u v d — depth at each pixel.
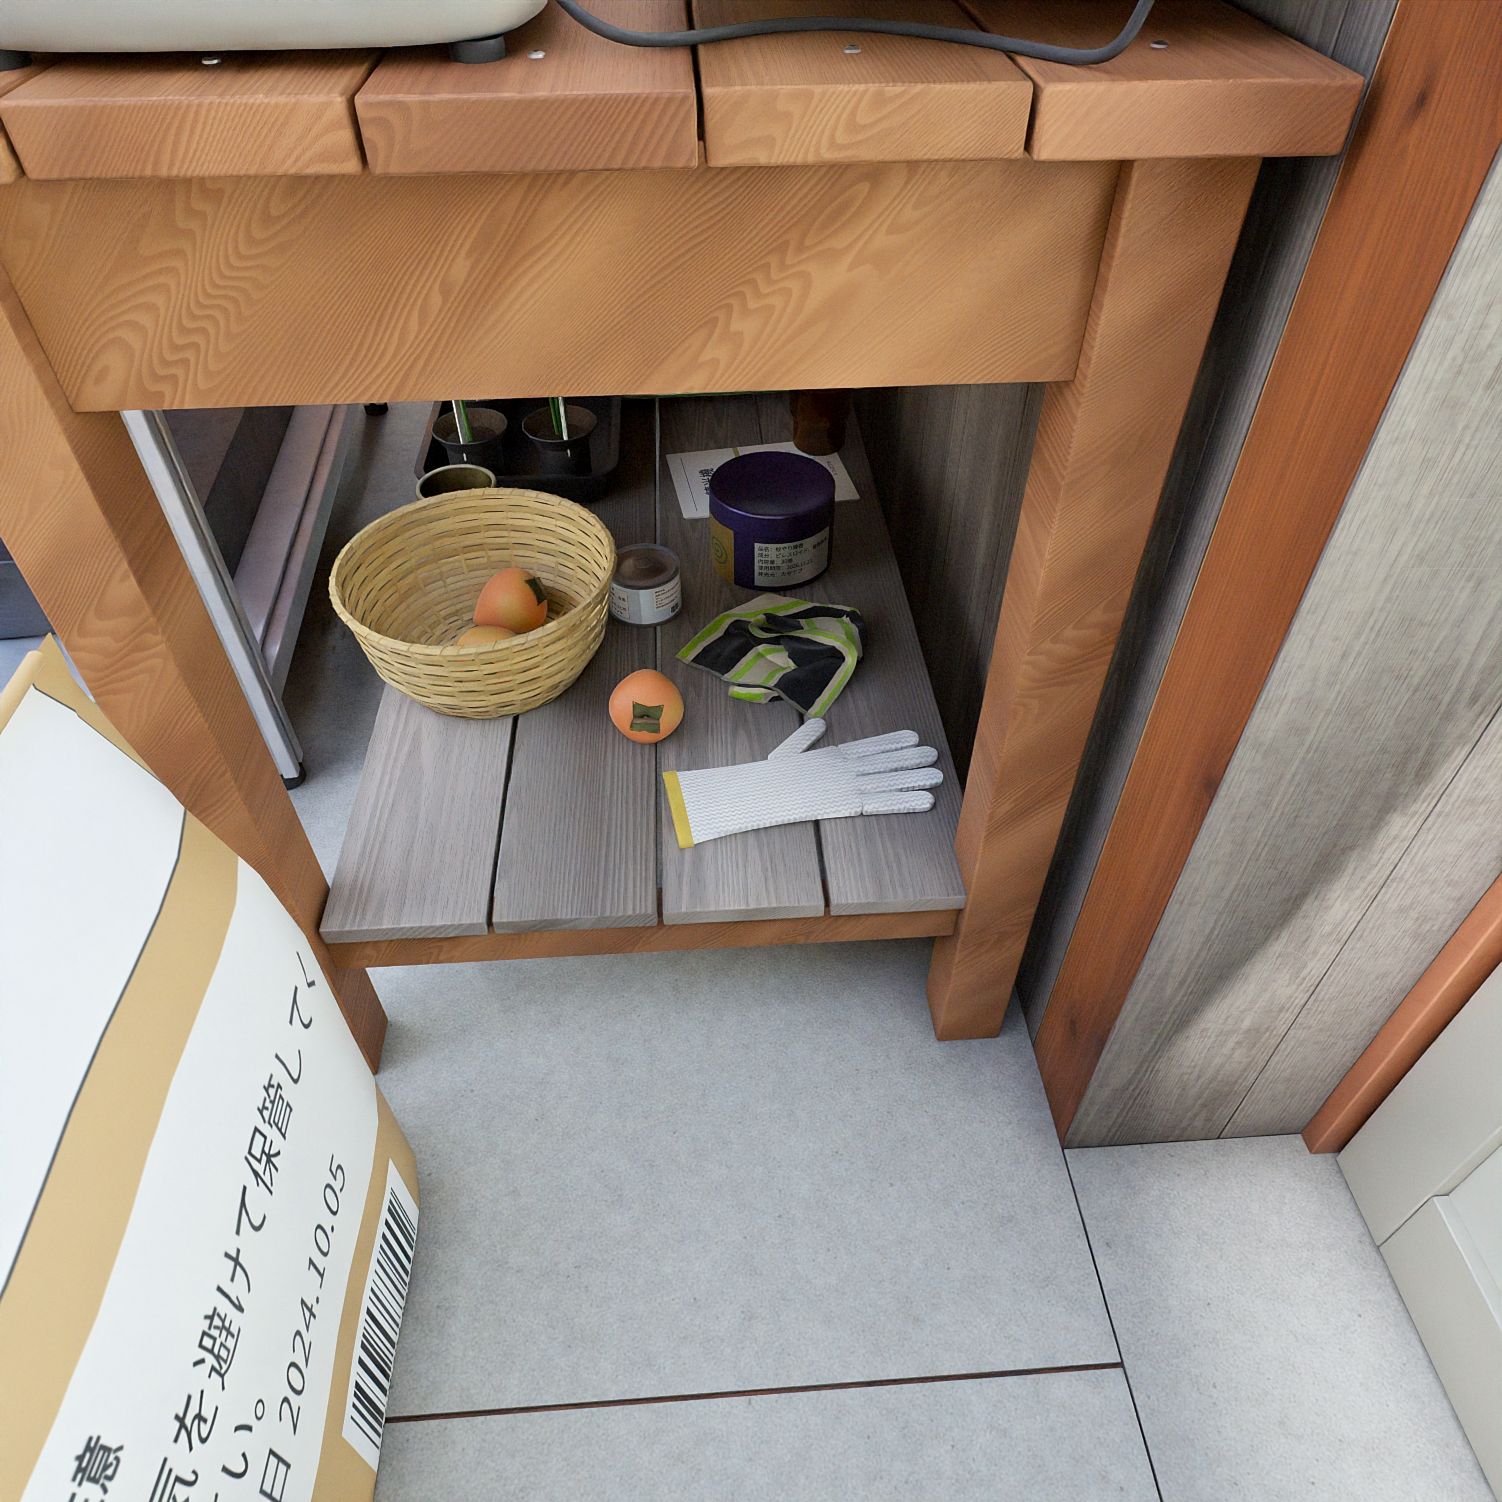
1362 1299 0.853
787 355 0.553
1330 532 0.503
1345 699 0.577
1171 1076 0.861
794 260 0.520
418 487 1.158
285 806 0.803
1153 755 0.710
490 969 1.074
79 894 0.528
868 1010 1.040
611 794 0.948
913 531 1.447
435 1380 0.812
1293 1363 0.820
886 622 1.123
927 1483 0.765
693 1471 0.770
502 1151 0.940
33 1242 0.447
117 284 0.507
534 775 0.964
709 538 1.235
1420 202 0.431
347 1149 0.729
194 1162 0.535
